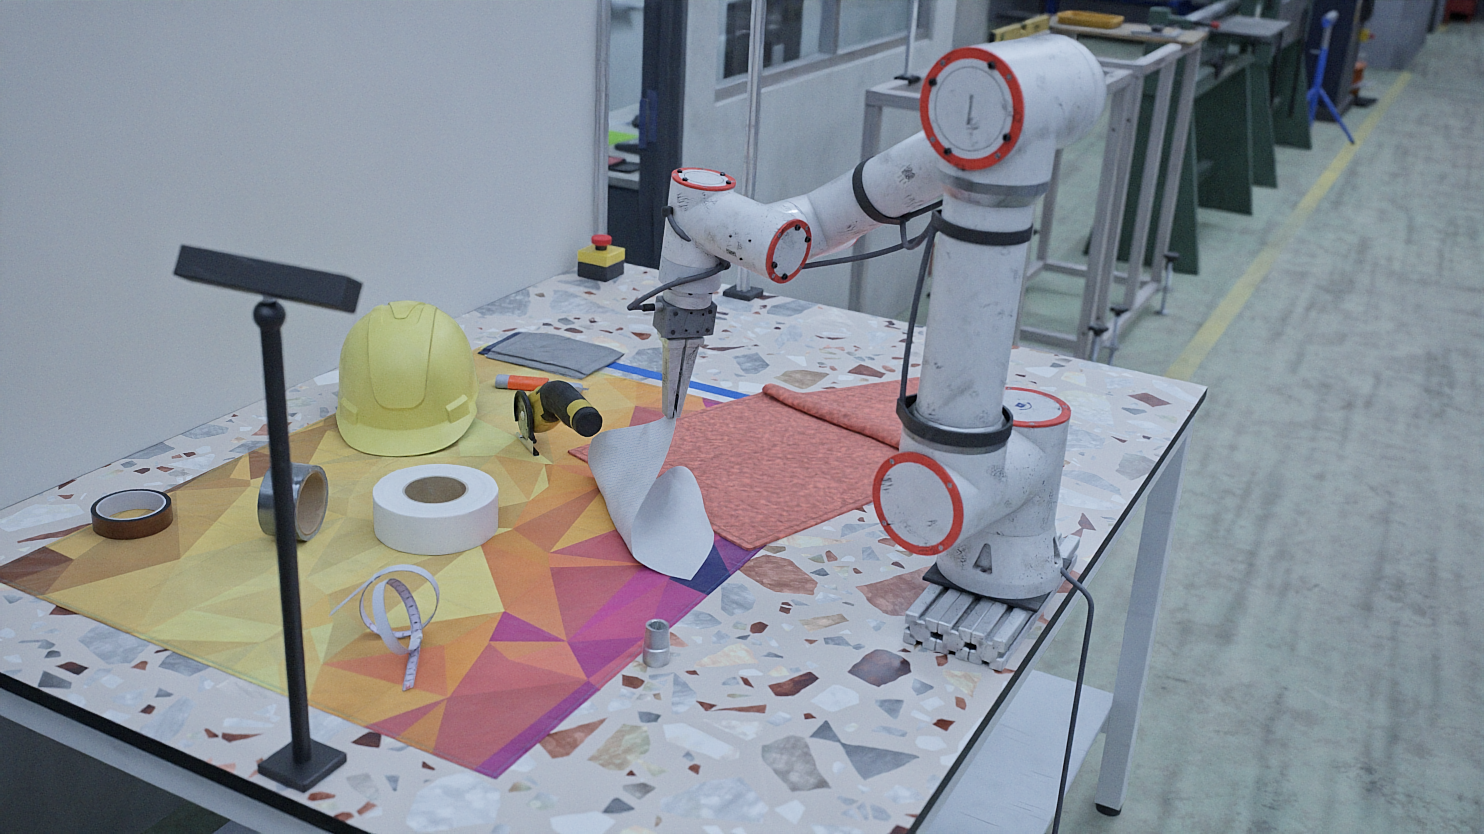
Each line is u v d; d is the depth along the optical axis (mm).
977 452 1546
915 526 1590
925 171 1659
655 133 3795
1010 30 4893
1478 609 3659
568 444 2160
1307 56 9616
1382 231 7094
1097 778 2932
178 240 2042
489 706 1536
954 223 1475
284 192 2202
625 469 1947
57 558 1773
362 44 2279
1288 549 3908
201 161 2047
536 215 2802
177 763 1452
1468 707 3243
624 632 1685
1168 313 5719
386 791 1400
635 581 1795
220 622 1660
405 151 2425
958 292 1493
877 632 1717
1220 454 4475
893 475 1592
